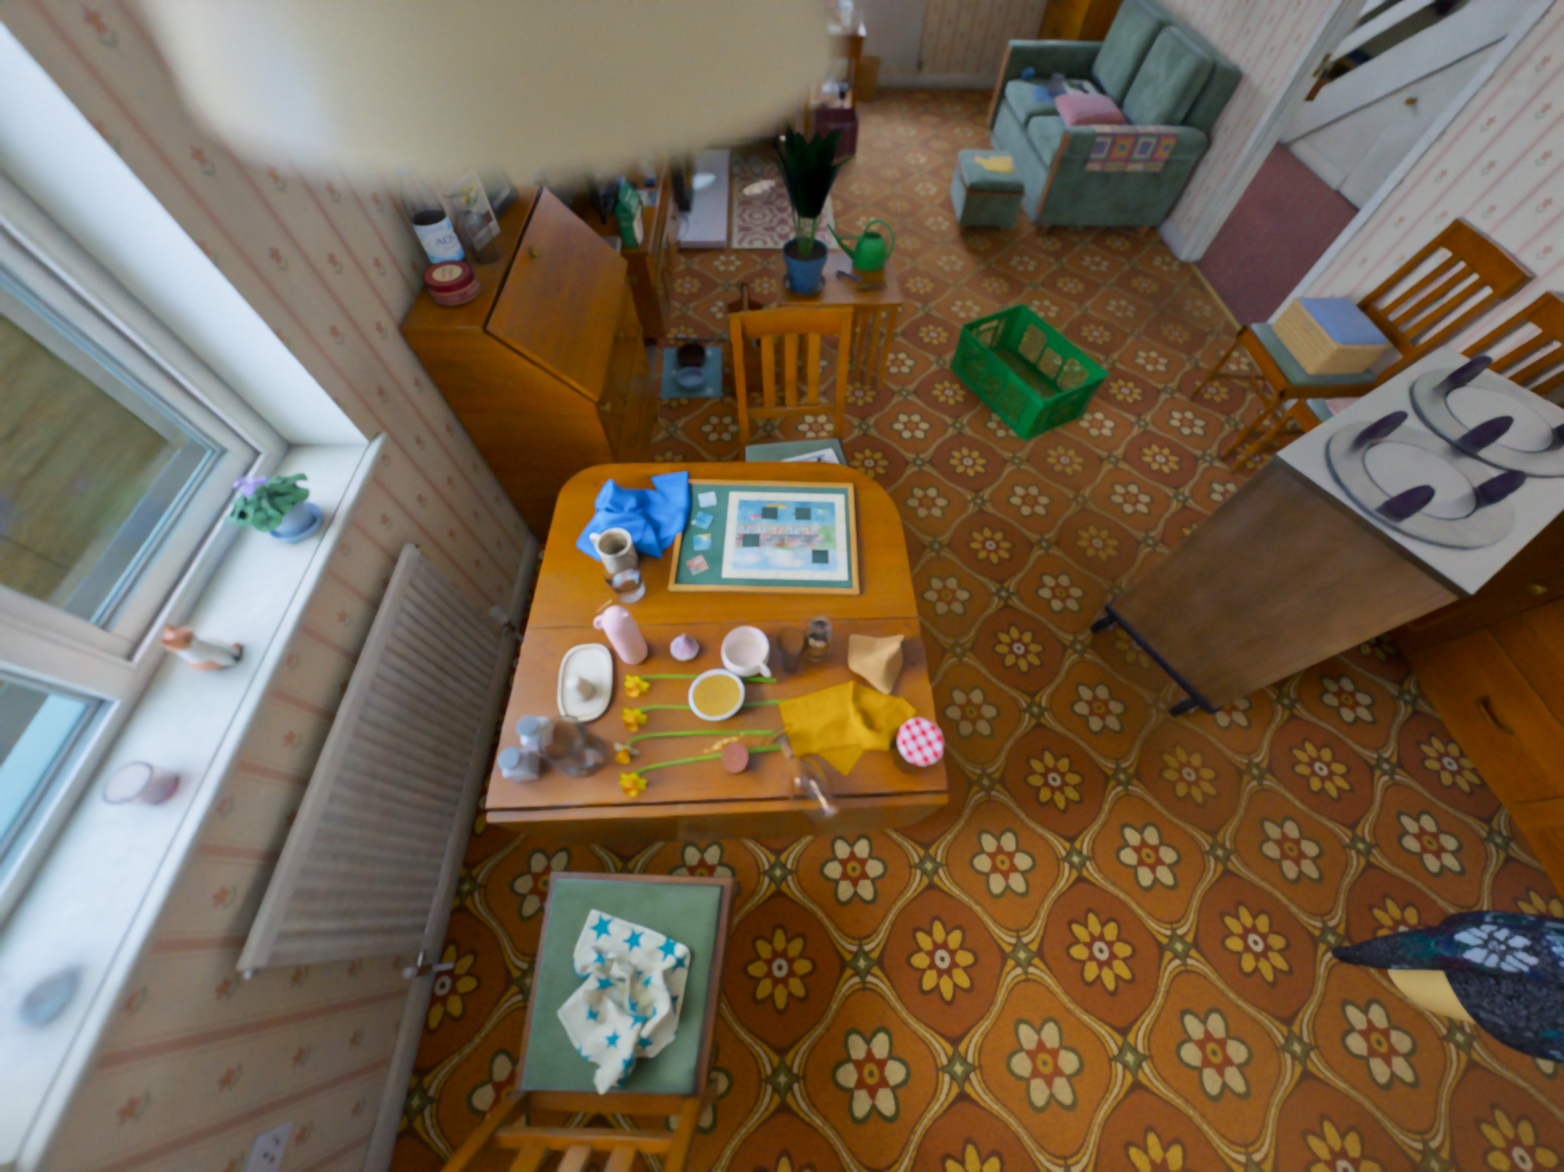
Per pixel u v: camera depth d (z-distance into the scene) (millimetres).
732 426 2671
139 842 883
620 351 1964
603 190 2487
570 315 1698
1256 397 2871
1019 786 1832
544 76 188
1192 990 1556
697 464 1573
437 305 1479
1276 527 1407
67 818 898
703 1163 1353
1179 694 2013
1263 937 1627
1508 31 3119
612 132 203
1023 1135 1393
